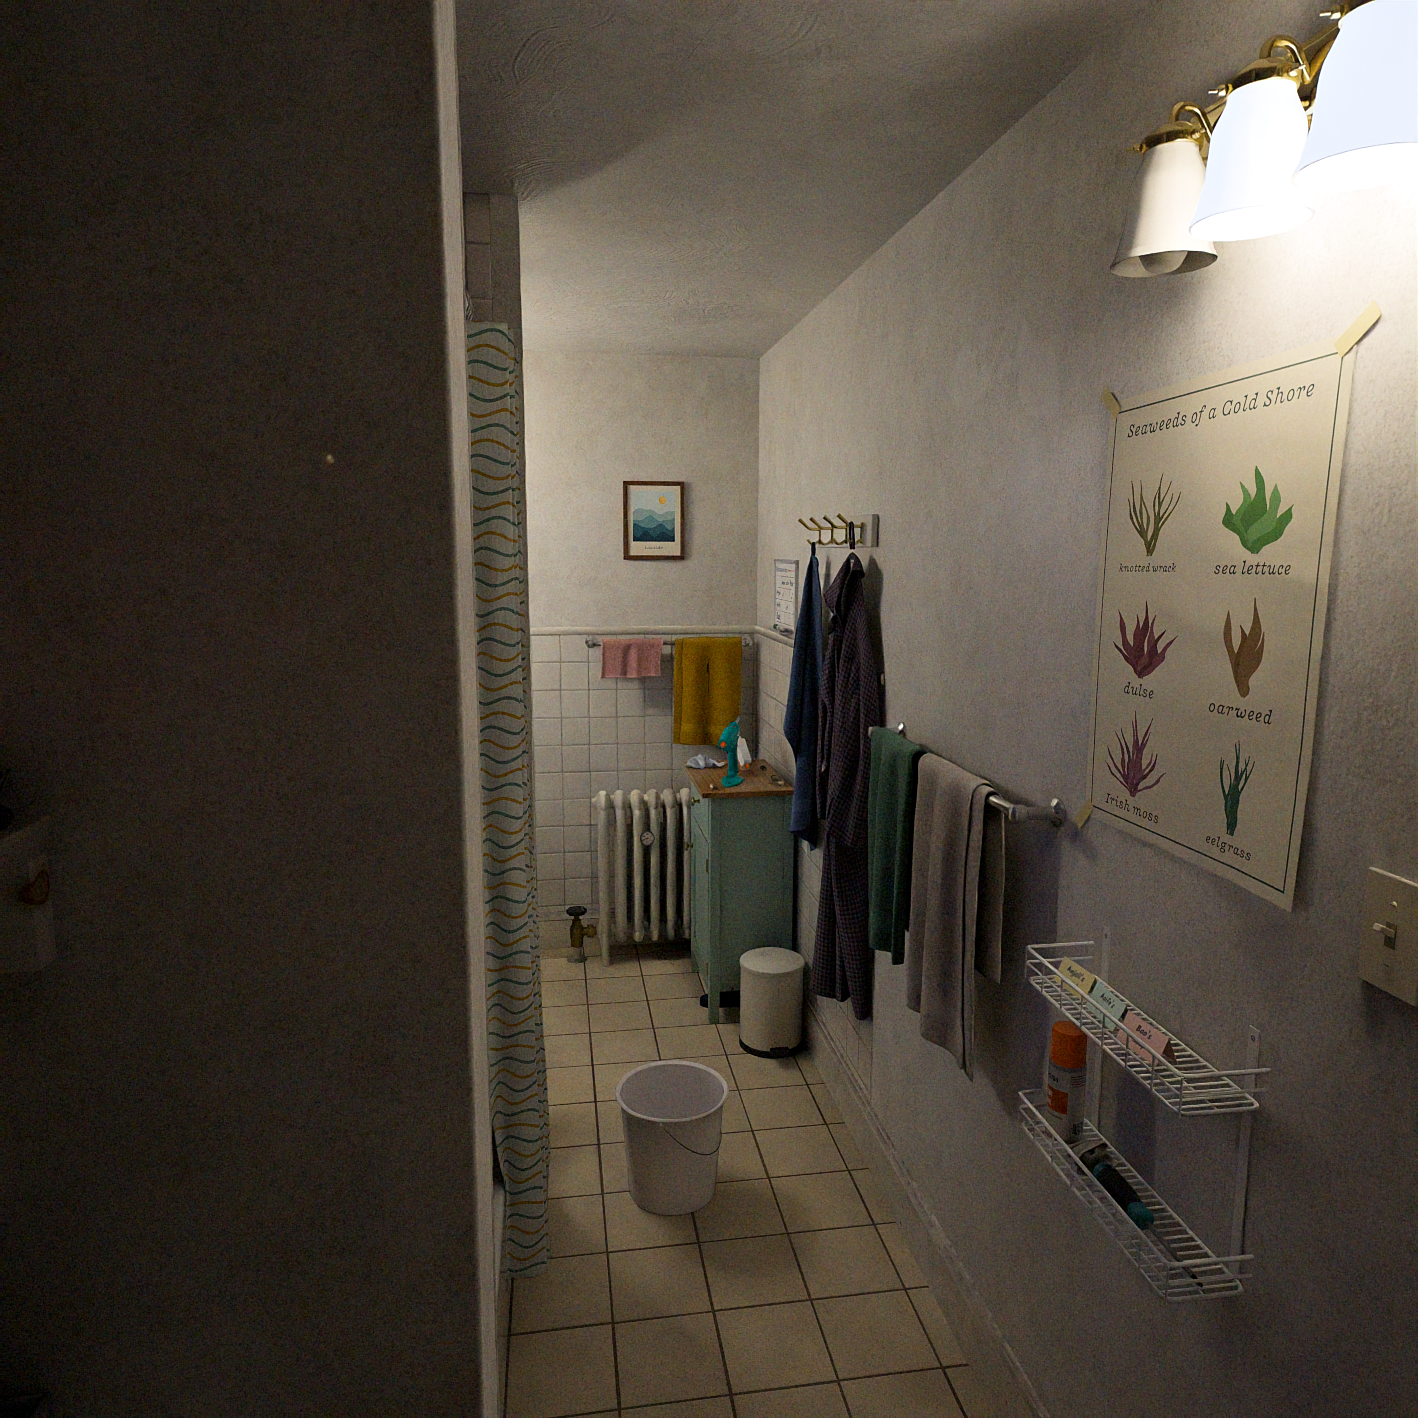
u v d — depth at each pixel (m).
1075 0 1.323
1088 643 1.496
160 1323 0.597
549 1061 3.103
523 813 1.881
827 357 2.858
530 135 1.754
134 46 0.497
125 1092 0.573
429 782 0.573
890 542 2.357
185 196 0.510
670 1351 1.991
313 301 0.526
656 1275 2.196
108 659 0.537
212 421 0.527
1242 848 1.167
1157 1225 1.356
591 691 3.856
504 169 1.911
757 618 3.902
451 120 0.582
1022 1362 1.766
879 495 2.429
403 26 0.514
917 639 2.194
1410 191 0.932
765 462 3.703
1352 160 0.882
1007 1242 1.813
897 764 2.081
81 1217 0.580
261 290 0.522
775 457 3.538
